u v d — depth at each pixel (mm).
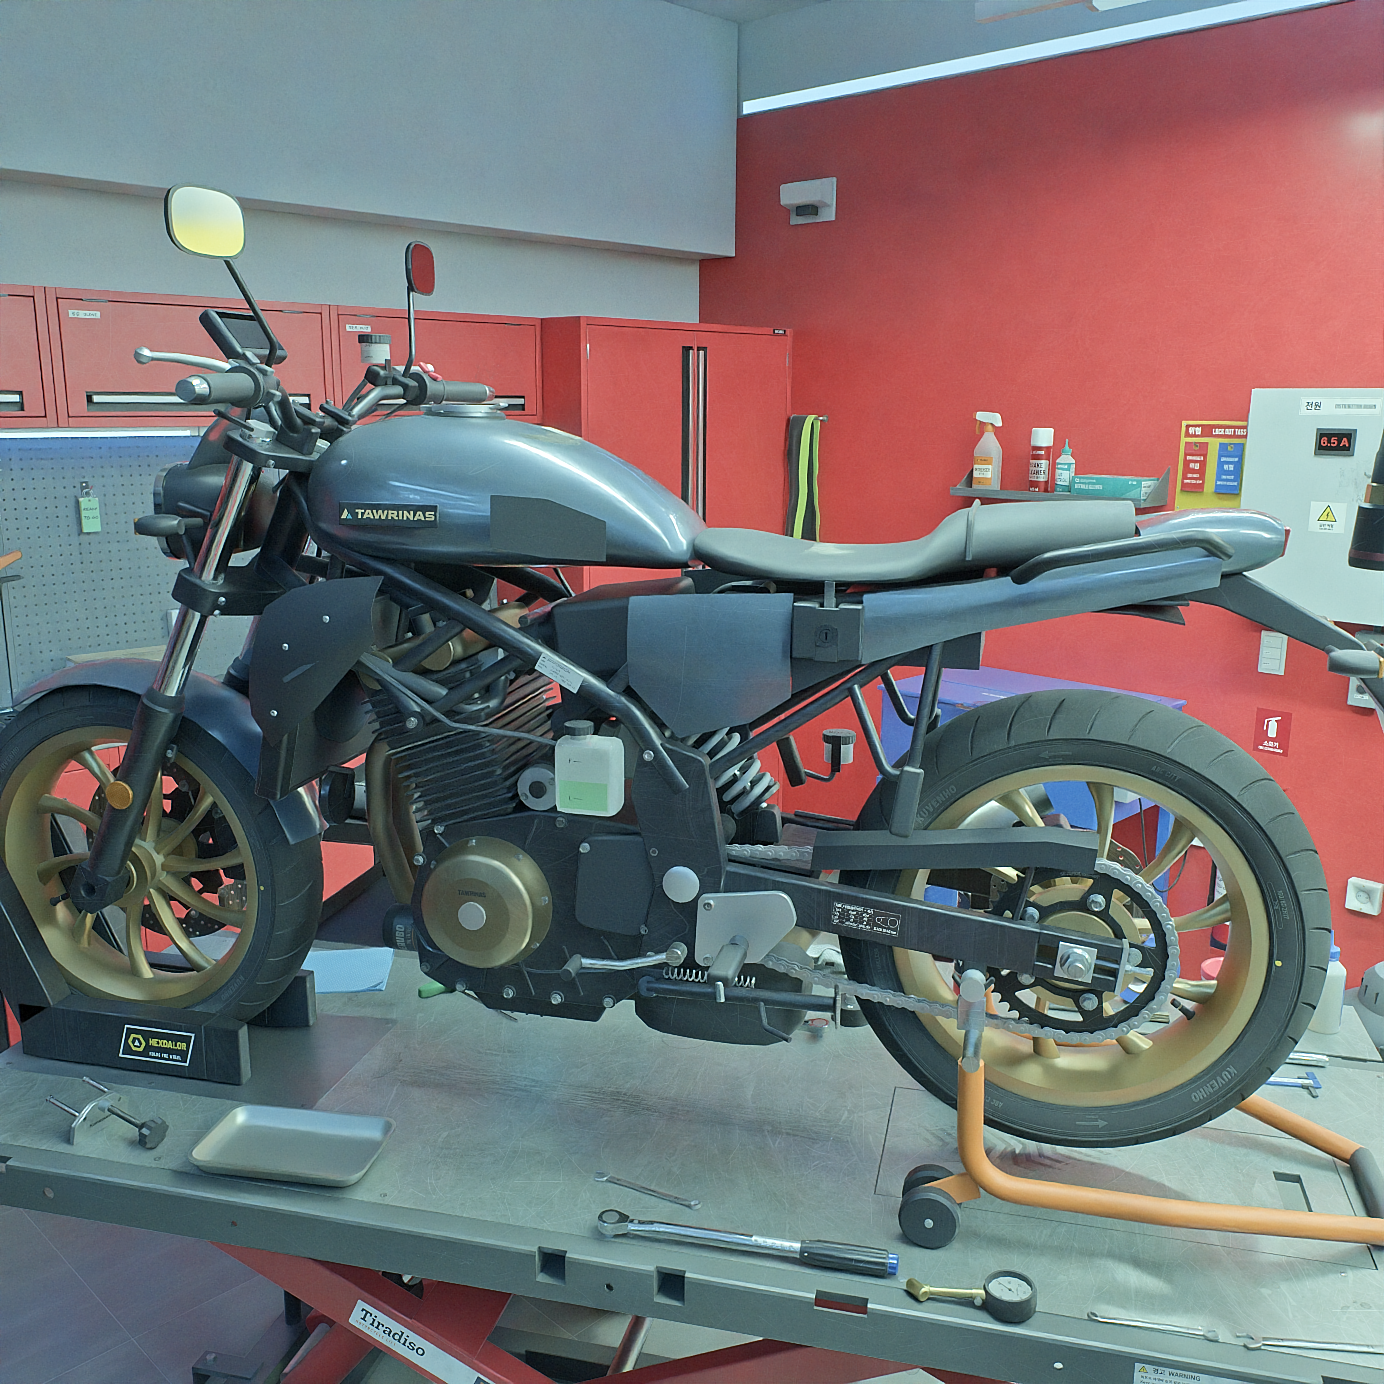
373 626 1942
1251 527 1523
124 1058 2016
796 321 4764
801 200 4574
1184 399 3817
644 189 4554
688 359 4445
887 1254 1561
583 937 1775
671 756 1666
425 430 1691
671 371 4383
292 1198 1709
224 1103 1933
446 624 1700
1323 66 3434
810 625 1578
